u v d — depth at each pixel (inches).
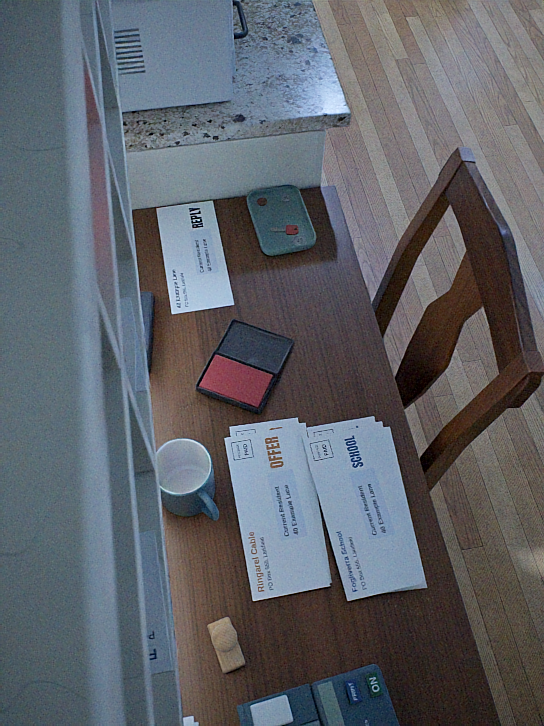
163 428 41.89
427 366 46.79
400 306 83.36
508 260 36.90
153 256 48.65
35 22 12.20
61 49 11.83
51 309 9.07
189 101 46.59
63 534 7.56
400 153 96.65
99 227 19.75
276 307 46.50
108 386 17.13
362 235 89.00
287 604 36.72
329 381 43.63
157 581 21.13
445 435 41.63
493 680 62.44
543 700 61.64
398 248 49.47
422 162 95.78
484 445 74.17
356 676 33.44
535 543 68.81
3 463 7.97
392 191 92.96
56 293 9.21
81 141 10.98
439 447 42.48
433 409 76.32
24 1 12.51
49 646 6.98
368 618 36.39
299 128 47.36
